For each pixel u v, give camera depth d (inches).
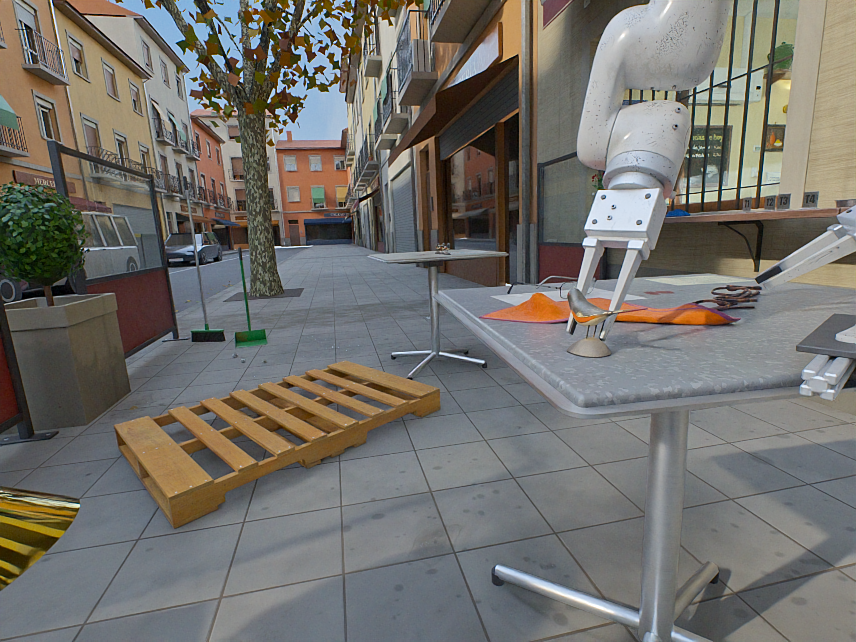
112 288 115.85
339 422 71.55
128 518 56.11
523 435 73.62
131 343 123.76
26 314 80.11
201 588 44.23
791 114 81.21
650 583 32.50
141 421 75.63
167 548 50.26
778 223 85.54
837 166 74.87
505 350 21.00
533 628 38.15
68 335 82.57
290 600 42.26
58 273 85.07
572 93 151.35
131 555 49.39
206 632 39.22
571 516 52.59
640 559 45.39
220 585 44.50
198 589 44.12
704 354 17.66
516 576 41.35
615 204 19.70
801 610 38.70
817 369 13.09
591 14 137.37
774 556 44.98
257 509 56.75
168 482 55.92
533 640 37.04
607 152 20.77
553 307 25.10
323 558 47.58
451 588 42.81
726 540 47.52
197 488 54.85
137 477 65.91
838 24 72.99
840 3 72.46
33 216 79.63
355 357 125.20
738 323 22.57
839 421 73.46
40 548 24.46
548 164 164.84
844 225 23.13
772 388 14.86
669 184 19.29
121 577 46.18
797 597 40.03
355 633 38.45
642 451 66.74
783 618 38.01
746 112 91.74
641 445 68.55
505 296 34.96
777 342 18.87
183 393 101.79
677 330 21.71
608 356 17.98
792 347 18.05
